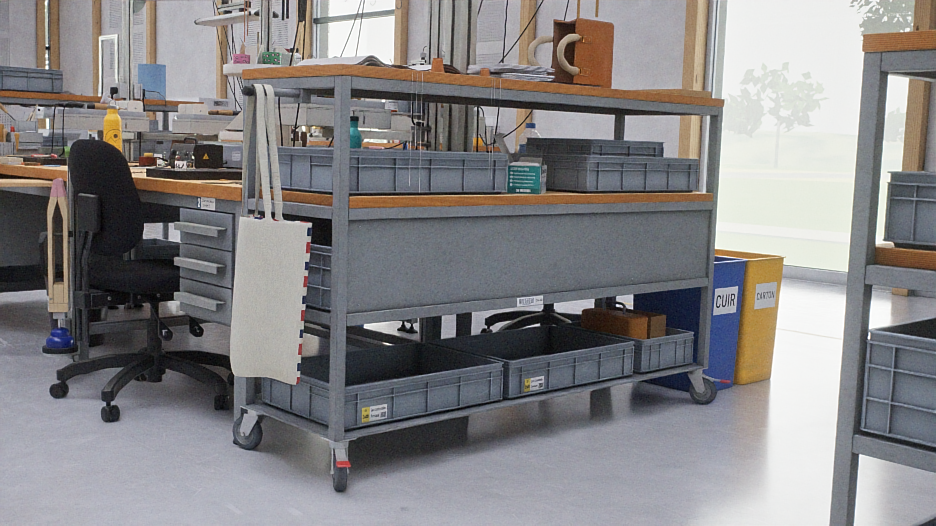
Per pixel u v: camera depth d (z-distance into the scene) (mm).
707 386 3806
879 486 2933
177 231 10121
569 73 3690
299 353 2681
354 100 3549
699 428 3489
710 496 2801
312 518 2543
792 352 4895
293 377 2685
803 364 4620
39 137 5063
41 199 4757
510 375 3192
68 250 3724
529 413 3615
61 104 4879
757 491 2855
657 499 2763
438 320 3611
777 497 2810
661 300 4063
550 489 2816
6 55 16899
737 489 2866
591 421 3535
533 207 3130
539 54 9493
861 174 1662
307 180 2831
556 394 3298
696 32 8149
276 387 3012
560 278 3259
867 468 3099
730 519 2629
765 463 3117
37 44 17167
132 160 5441
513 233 3101
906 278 1618
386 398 2880
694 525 2579
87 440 3130
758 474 3007
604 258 3391
